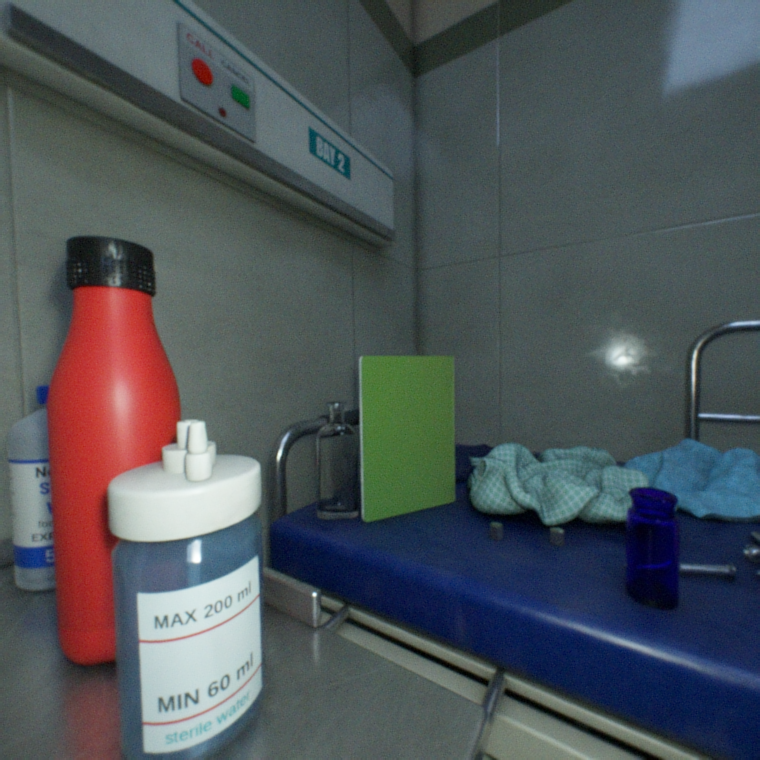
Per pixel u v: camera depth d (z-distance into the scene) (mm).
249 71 582
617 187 878
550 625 291
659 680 253
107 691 201
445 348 1133
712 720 238
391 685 202
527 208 988
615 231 884
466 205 1078
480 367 1076
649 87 837
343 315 860
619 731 271
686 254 814
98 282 213
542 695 299
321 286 795
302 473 752
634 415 879
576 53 912
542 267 974
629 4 850
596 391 919
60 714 188
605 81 882
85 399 204
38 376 407
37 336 406
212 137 513
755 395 764
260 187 644
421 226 1159
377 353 984
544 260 971
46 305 412
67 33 389
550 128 950
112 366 211
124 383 213
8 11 341
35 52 368
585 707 285
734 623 274
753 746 228
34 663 221
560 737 275
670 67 816
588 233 914
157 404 226
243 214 628
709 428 806
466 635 328
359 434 918
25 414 398
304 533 442
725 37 766
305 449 759
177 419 244
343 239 858
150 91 444
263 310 665
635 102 852
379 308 991
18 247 392
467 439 1107
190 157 549
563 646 285
